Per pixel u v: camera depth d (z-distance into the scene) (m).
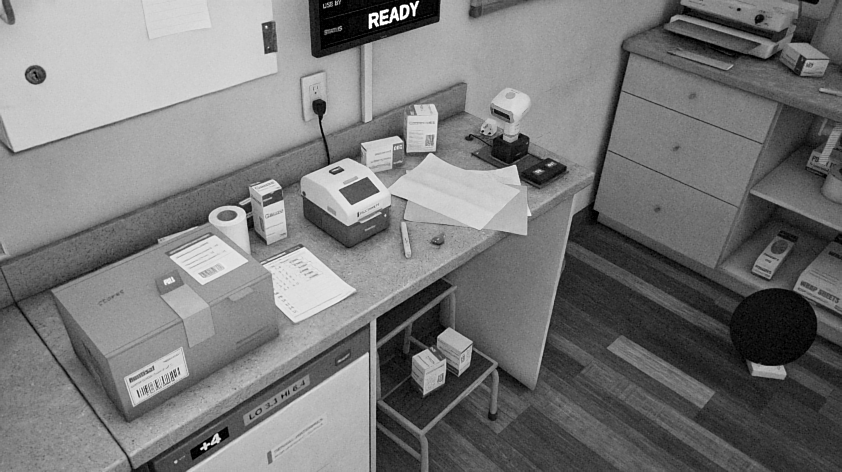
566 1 2.254
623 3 2.532
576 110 2.650
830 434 2.276
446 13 1.859
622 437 2.229
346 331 1.328
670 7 2.830
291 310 1.336
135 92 1.060
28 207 1.275
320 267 1.447
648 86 2.684
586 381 2.419
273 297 1.220
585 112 2.712
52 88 0.969
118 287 1.144
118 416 1.117
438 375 2.003
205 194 1.530
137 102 1.070
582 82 2.583
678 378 2.449
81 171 1.317
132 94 1.058
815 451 2.217
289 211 1.614
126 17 0.998
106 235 1.397
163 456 1.134
